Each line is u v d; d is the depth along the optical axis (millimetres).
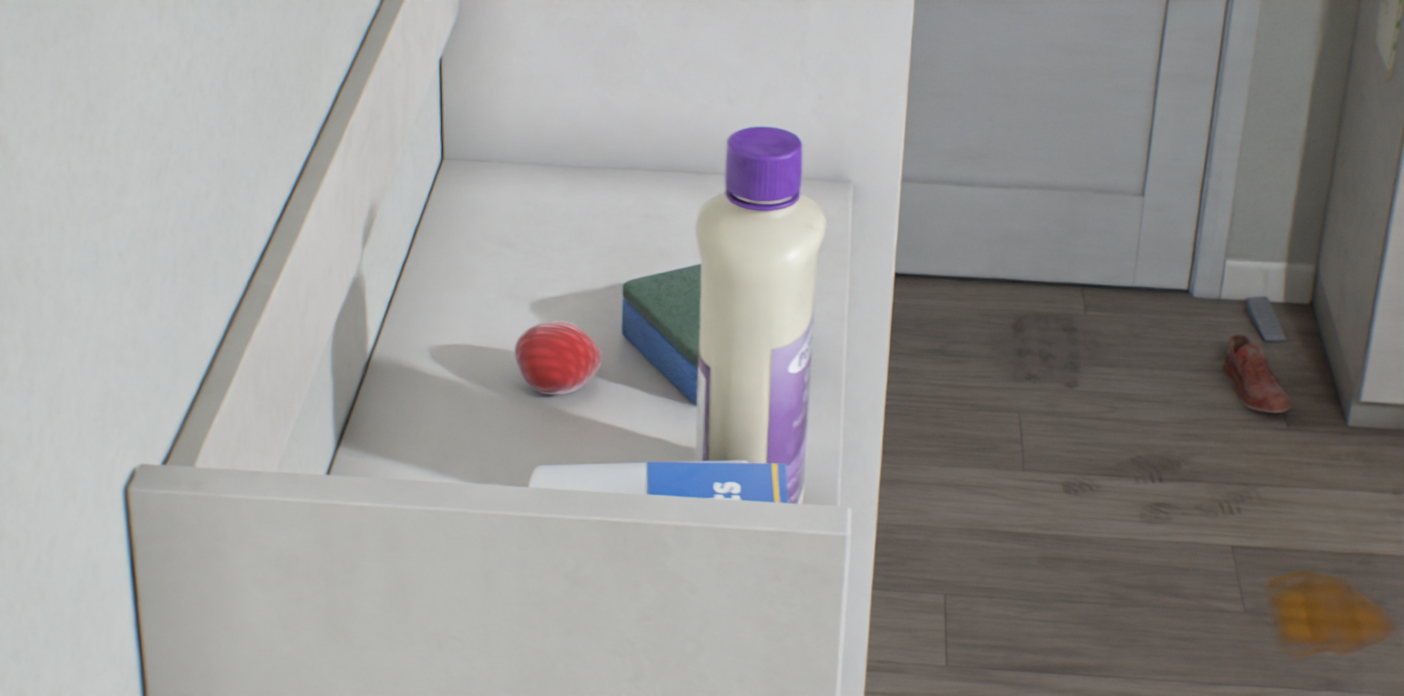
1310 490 4449
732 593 941
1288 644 4054
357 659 967
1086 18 4824
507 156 1654
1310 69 4824
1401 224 4382
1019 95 4908
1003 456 4520
